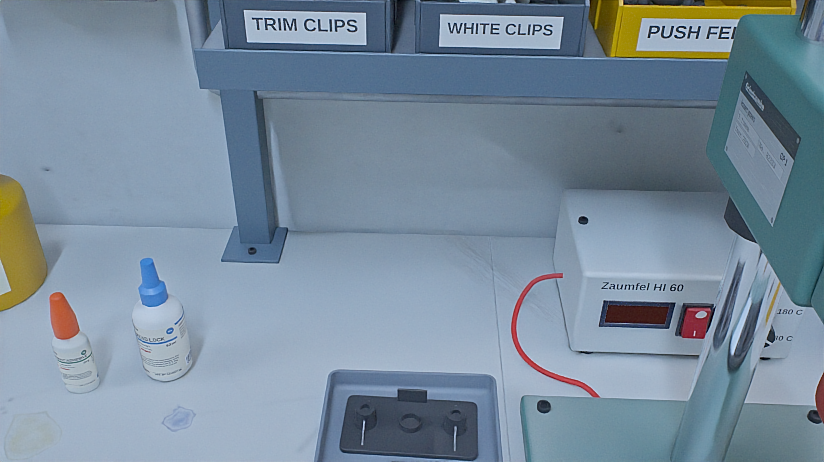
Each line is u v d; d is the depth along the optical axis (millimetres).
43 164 758
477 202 765
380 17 482
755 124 367
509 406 592
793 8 472
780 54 349
